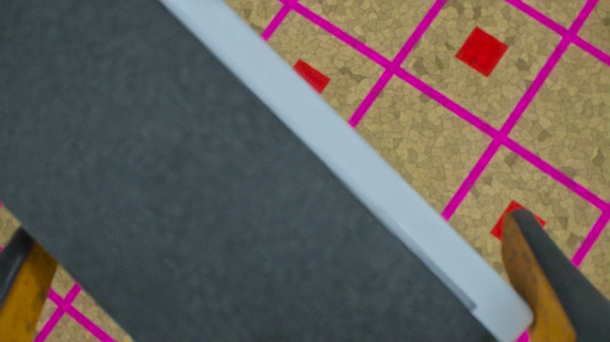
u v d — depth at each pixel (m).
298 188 0.146
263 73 0.147
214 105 0.147
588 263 0.304
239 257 0.146
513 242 0.164
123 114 0.147
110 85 0.147
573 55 0.320
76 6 0.148
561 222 0.308
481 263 0.145
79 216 0.147
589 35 0.321
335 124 0.146
